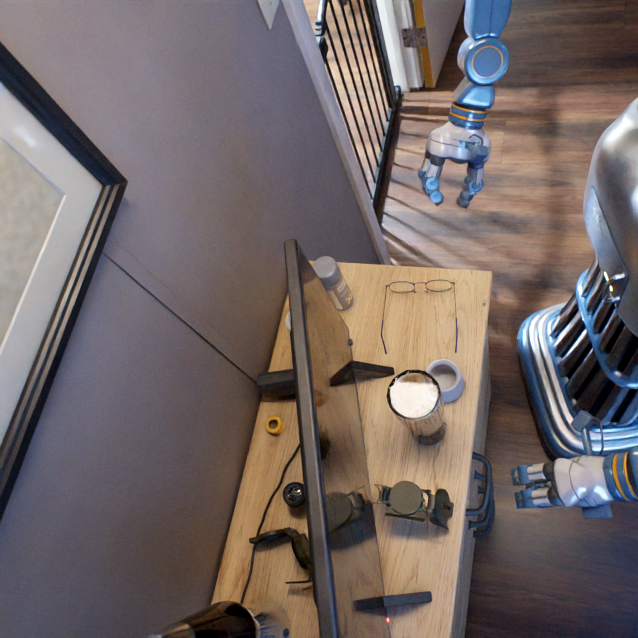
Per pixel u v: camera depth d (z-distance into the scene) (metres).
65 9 0.640
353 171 1.621
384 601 0.924
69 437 0.700
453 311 1.167
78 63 0.664
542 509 1.725
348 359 1.066
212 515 1.054
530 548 1.694
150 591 0.889
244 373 1.127
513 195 2.148
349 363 1.068
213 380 1.016
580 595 1.621
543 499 0.778
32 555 0.661
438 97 2.402
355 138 2.422
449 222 2.167
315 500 0.701
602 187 0.990
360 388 1.151
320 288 0.949
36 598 0.672
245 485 1.130
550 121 2.232
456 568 0.989
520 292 1.998
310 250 1.406
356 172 1.652
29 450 0.644
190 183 0.898
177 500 0.939
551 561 1.669
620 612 1.584
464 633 1.553
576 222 2.049
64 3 0.638
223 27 0.949
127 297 0.780
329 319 0.969
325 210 1.482
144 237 0.803
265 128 1.124
